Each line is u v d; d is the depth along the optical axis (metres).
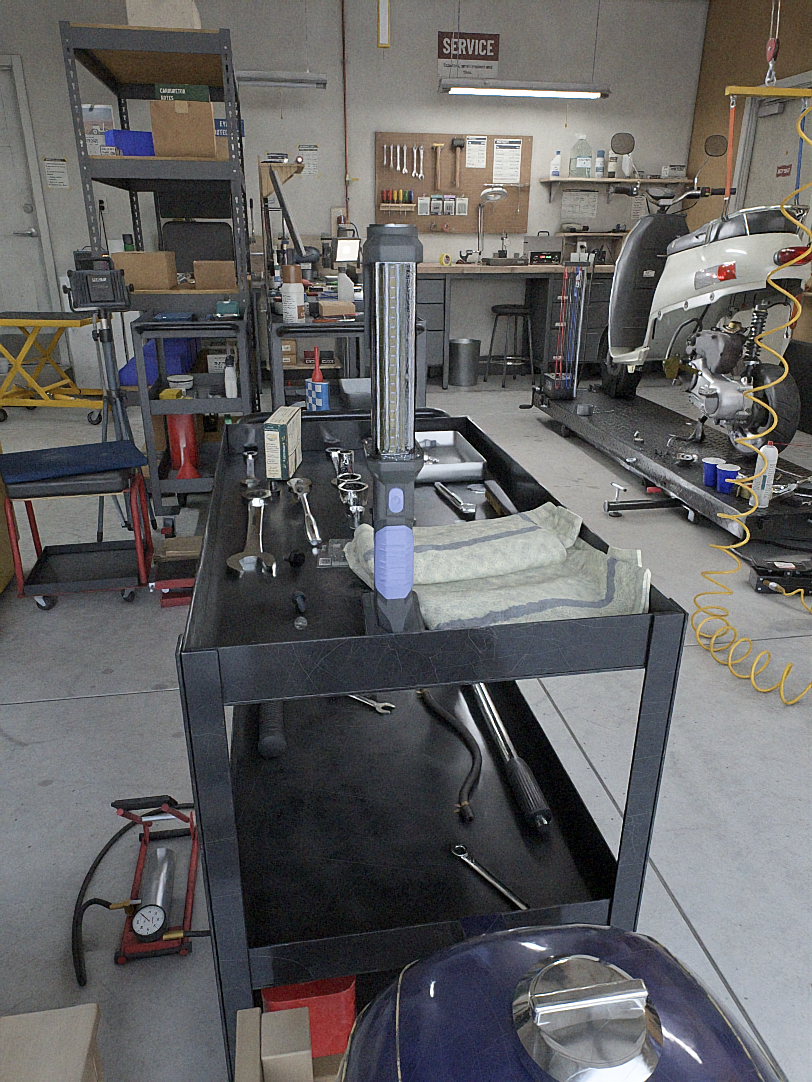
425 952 0.754
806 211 3.208
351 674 0.619
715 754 1.816
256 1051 0.585
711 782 1.724
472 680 0.642
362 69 5.591
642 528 3.202
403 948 0.747
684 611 0.650
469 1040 0.369
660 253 4.205
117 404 2.802
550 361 6.078
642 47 5.846
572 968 0.371
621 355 4.302
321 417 1.360
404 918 0.807
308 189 5.831
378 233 0.548
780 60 5.063
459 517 1.007
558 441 4.527
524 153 5.968
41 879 1.457
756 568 2.666
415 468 0.604
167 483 2.894
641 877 0.760
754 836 1.570
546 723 1.927
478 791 0.991
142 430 4.719
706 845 1.546
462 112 5.808
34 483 2.305
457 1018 0.382
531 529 0.843
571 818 0.938
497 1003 0.384
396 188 5.909
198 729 0.610
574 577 0.782
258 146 5.666
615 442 3.829
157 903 1.328
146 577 2.521
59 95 5.345
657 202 4.132
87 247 5.729
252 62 5.461
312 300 3.332
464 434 1.342
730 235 3.349
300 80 5.085
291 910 0.816
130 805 1.274
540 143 5.982
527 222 6.166
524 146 5.949
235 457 1.267
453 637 0.622
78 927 1.313
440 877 0.859
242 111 5.564
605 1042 0.337
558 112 5.920
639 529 3.191
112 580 2.468
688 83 5.998
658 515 3.350
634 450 3.633
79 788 1.694
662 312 3.848
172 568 2.550
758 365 3.371
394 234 0.546
